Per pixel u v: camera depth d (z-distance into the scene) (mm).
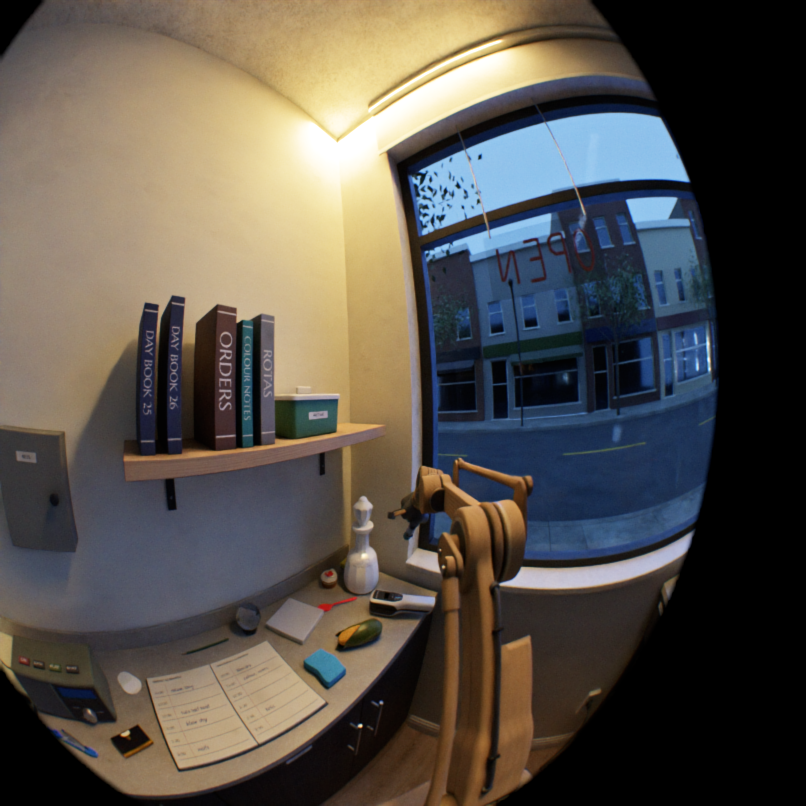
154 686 263
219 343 508
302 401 675
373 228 1030
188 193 638
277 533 771
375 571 762
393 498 891
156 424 551
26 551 214
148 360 400
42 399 335
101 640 290
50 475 295
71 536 303
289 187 937
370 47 692
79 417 407
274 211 874
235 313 540
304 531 852
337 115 1075
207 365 534
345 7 520
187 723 204
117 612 366
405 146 933
